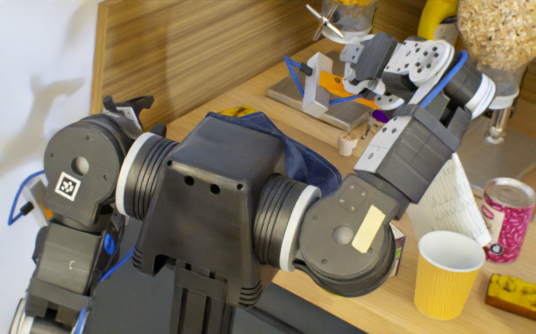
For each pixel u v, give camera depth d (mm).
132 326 2015
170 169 1330
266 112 2100
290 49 2274
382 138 1374
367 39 1595
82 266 1436
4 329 1903
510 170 2007
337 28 2019
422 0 2308
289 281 1747
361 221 1319
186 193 1336
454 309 1670
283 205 1336
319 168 1935
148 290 1959
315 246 1319
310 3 2266
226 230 1338
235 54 2113
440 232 1692
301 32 2283
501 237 1783
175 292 1445
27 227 1845
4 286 1857
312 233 1324
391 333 1674
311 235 1323
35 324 1464
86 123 1400
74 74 1789
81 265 1435
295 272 1734
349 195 1330
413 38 1454
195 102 2066
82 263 1435
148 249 1391
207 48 2028
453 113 1388
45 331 1464
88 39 1784
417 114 1336
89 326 2086
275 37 2207
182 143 1359
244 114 2043
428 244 1690
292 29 2249
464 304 1717
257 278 1371
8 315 1897
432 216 1757
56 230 1426
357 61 1537
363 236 1313
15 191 1785
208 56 2041
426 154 1351
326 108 1603
